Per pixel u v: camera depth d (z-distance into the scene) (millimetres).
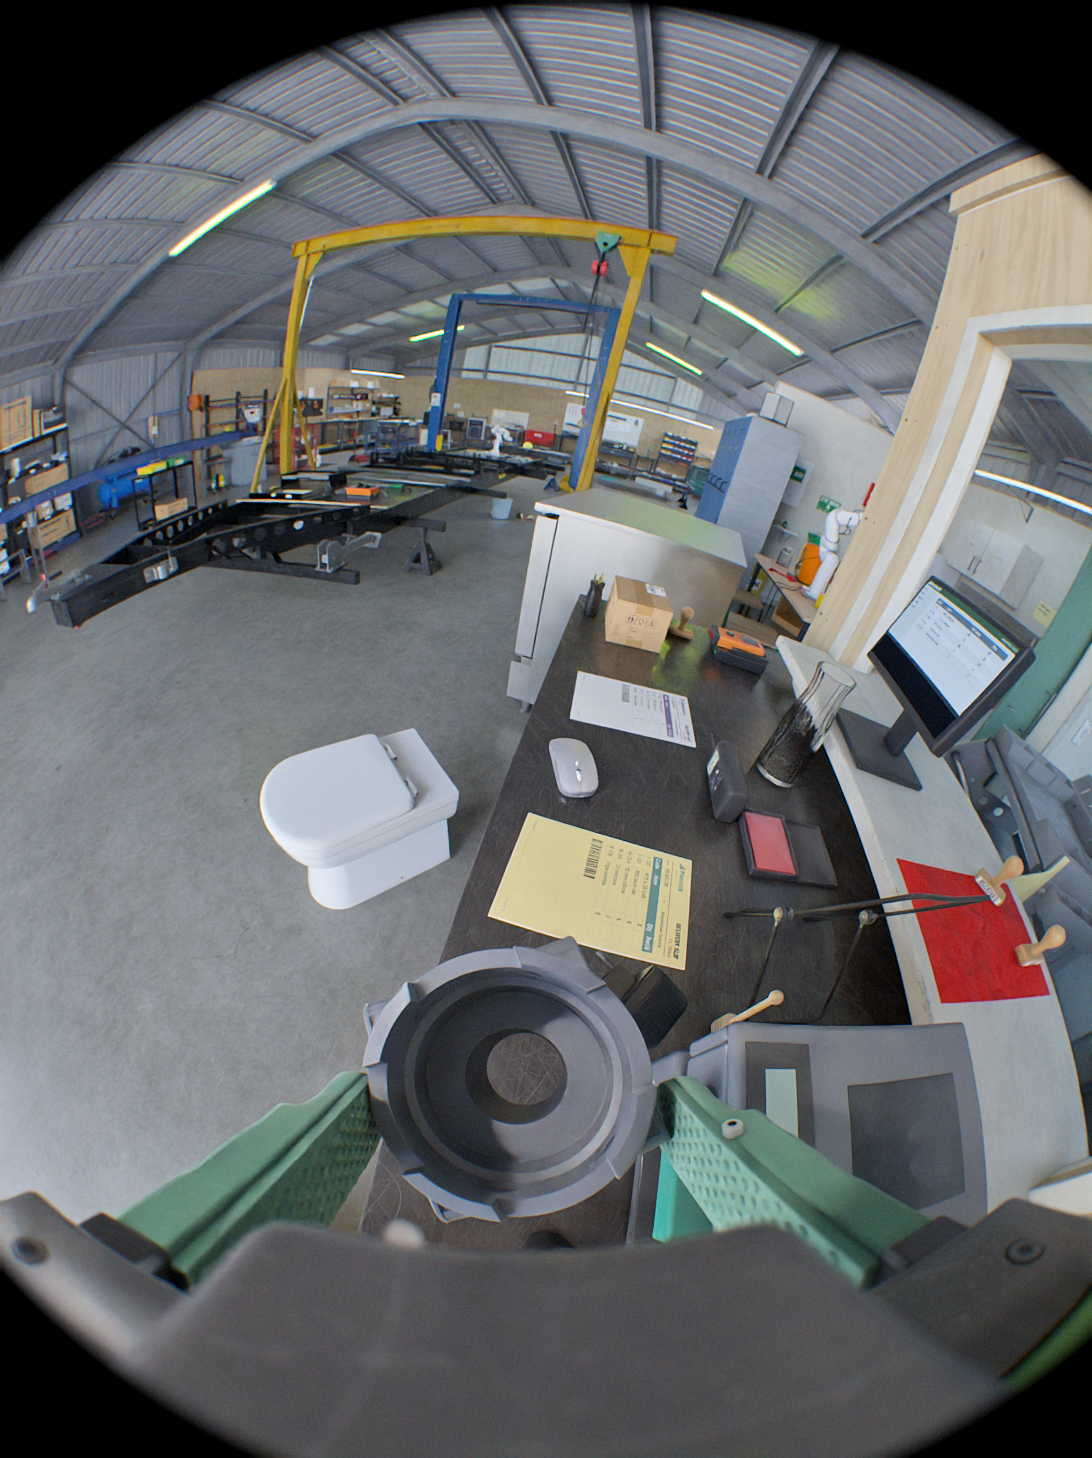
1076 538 1787
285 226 1851
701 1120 81
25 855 866
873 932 501
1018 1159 193
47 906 810
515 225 1971
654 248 2045
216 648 2063
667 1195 170
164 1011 821
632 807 582
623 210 2401
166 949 951
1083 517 1798
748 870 539
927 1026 241
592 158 1461
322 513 2256
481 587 3244
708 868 532
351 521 2418
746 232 2040
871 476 3478
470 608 2934
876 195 741
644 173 1510
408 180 1770
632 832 550
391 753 1218
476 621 2806
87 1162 361
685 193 1715
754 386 7456
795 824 619
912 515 705
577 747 612
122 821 1176
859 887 557
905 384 3194
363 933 1222
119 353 2400
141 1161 476
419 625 2631
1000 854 1038
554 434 11222
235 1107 728
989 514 2790
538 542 1597
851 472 3512
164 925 999
